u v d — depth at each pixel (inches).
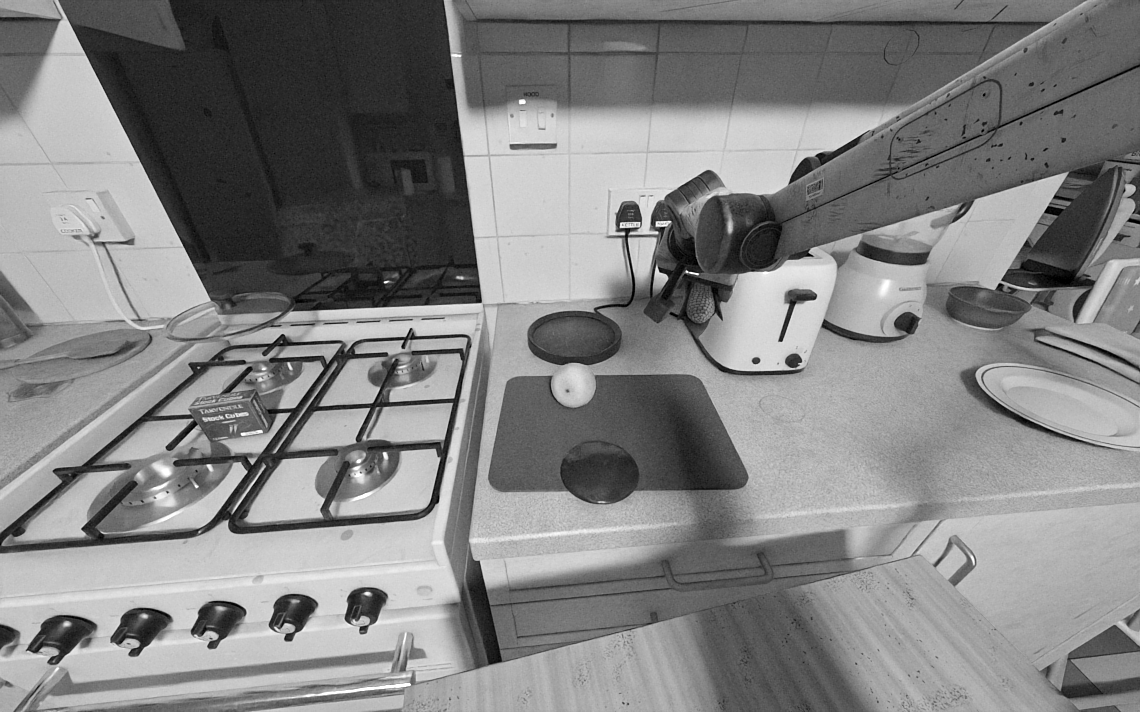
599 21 26.04
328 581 17.35
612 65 27.13
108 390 25.69
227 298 25.66
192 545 18.26
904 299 27.59
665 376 26.22
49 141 26.71
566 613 22.49
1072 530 22.37
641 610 23.08
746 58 27.60
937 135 6.38
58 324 33.41
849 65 28.34
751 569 21.42
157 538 17.93
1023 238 37.42
